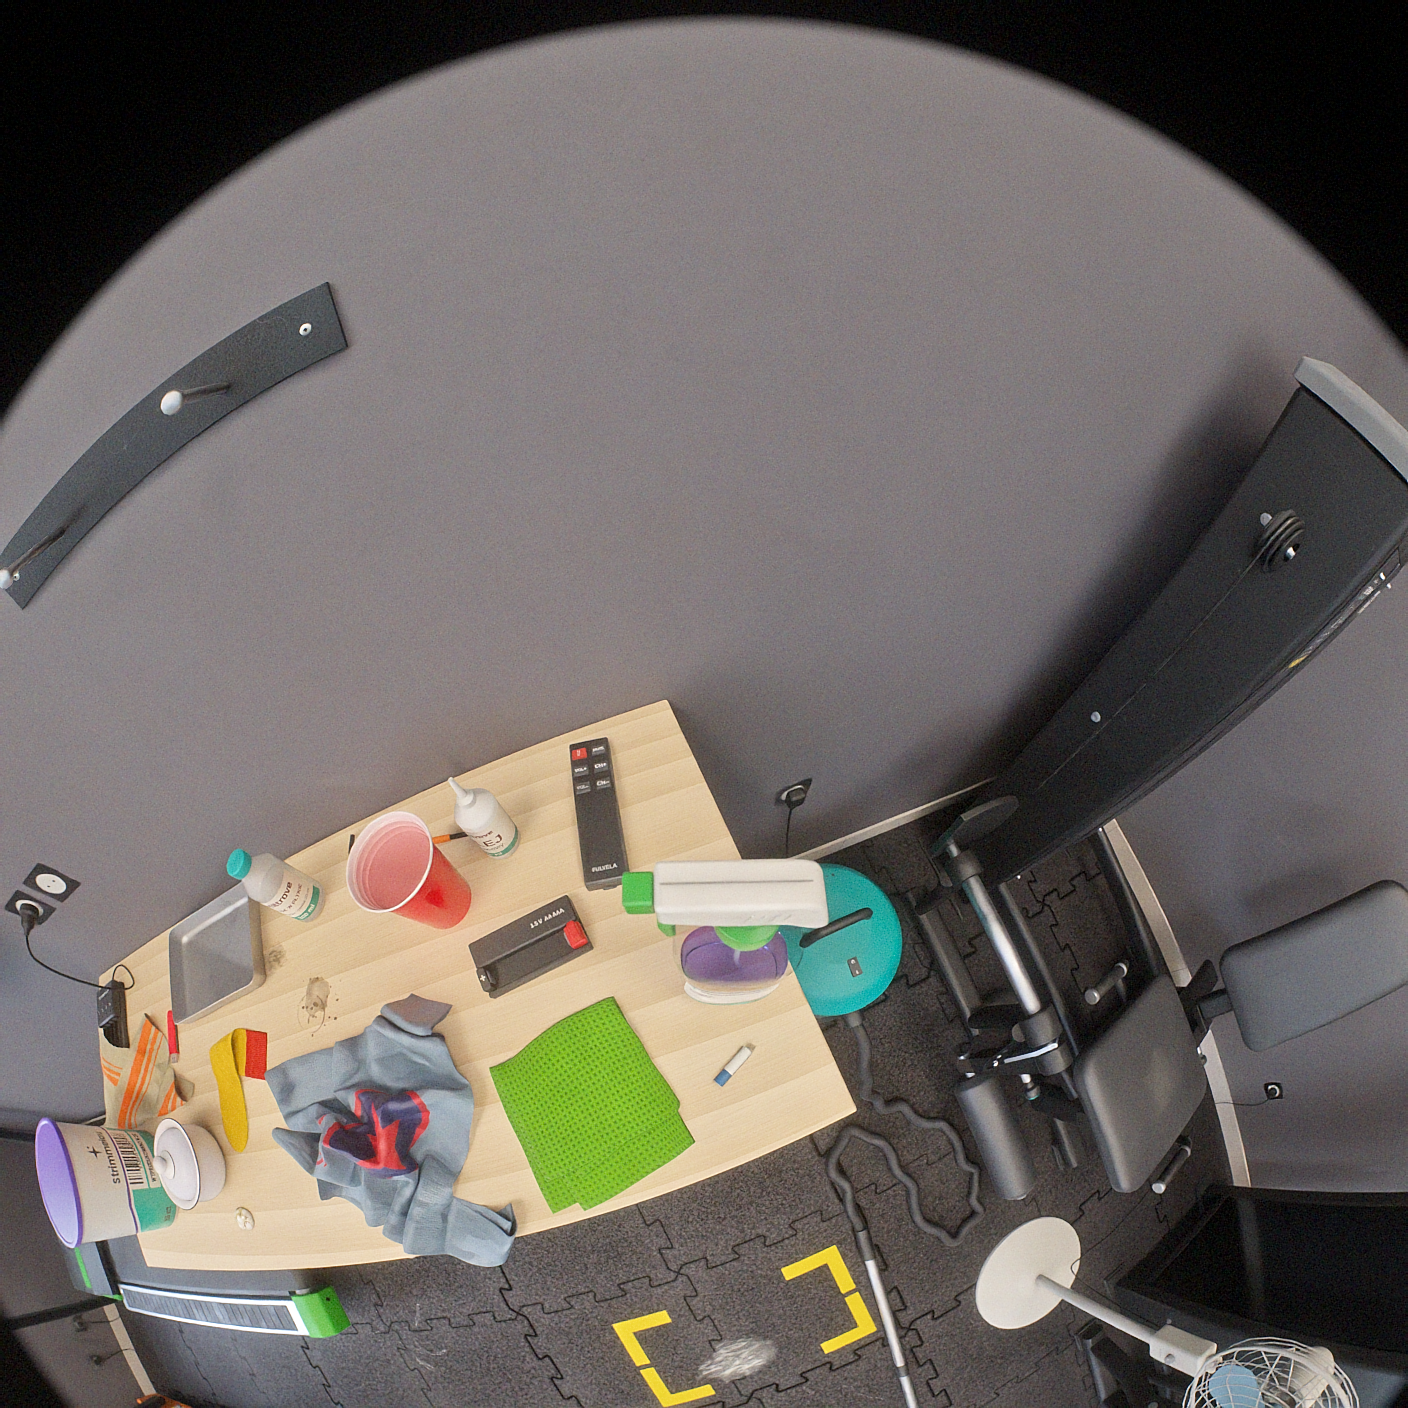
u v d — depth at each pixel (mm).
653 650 507
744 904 215
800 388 275
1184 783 1171
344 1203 358
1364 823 575
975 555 526
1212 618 453
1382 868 534
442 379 180
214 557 184
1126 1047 820
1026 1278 999
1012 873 1173
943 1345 962
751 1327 1002
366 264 83
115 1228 179
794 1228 1119
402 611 326
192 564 174
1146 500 468
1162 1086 795
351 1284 923
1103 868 1392
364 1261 336
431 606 337
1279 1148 885
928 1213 1132
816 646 606
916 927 1433
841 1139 1189
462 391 194
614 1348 955
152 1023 387
